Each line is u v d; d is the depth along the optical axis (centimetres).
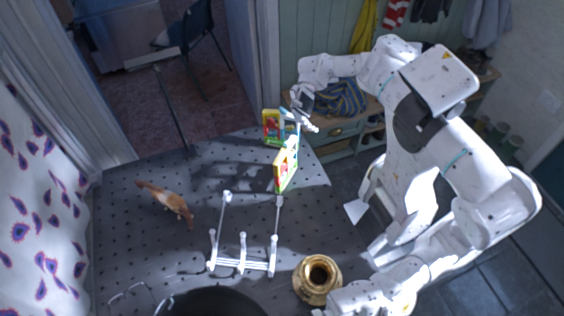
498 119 217.3
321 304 80.5
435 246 76.3
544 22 163.1
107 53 256.0
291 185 114.1
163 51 88.1
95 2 238.0
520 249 169.6
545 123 181.9
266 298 89.2
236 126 234.9
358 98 173.5
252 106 242.1
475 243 58.2
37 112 85.8
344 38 176.2
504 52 196.1
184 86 265.7
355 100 173.7
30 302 63.7
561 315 144.2
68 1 280.5
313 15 157.2
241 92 259.5
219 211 107.6
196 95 258.0
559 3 150.9
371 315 60.5
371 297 61.2
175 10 356.5
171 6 363.7
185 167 119.6
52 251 78.2
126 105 251.8
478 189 54.0
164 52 88.1
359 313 60.6
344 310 58.7
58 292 73.6
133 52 265.6
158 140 226.9
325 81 99.7
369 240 108.7
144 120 240.3
